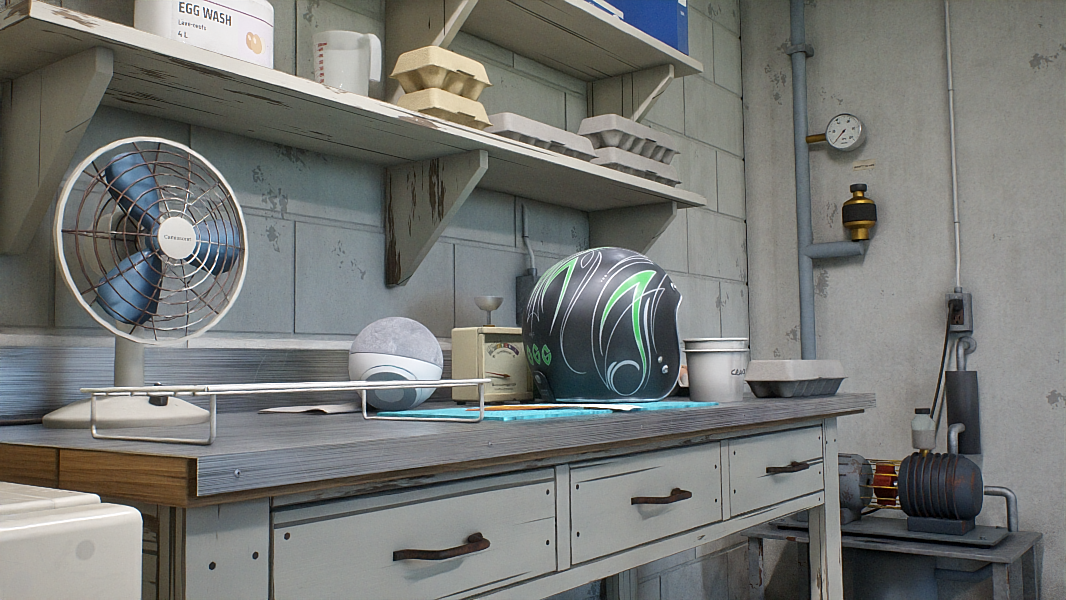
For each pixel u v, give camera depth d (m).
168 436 0.951
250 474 0.760
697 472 1.517
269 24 1.357
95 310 1.313
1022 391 2.544
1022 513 2.529
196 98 1.309
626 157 2.065
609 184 1.966
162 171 1.407
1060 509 2.477
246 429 1.048
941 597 2.640
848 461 2.530
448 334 1.890
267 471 0.774
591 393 1.524
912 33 2.763
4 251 1.202
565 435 1.109
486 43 2.035
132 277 1.140
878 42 2.821
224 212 1.488
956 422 2.533
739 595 2.866
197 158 1.222
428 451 0.925
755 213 3.028
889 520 2.571
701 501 1.523
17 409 1.220
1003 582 2.174
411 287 1.813
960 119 2.672
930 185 2.712
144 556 0.823
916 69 2.751
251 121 1.433
